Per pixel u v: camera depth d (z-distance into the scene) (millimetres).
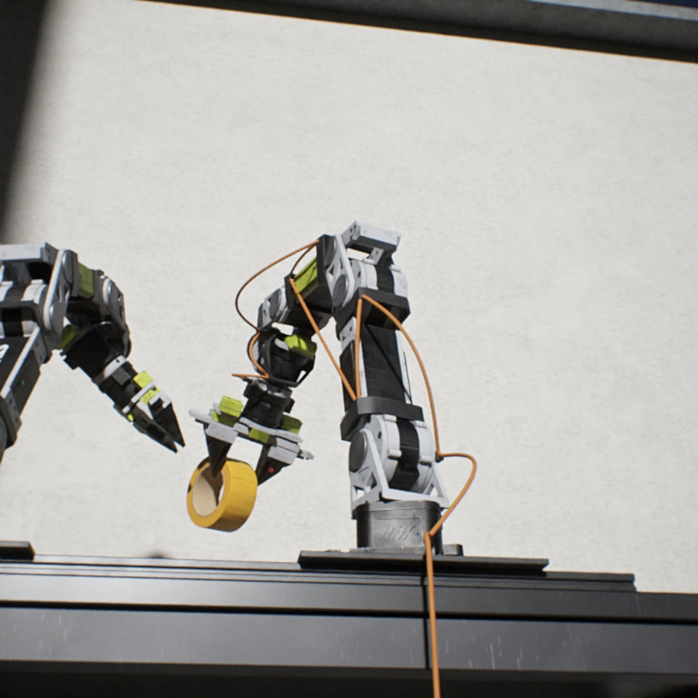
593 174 2552
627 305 2360
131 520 1917
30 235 2202
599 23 2744
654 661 844
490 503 2050
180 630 807
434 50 2689
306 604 820
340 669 814
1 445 984
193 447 2011
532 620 848
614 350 2289
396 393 1078
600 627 852
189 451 2006
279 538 1944
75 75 2451
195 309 2172
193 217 2293
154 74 2493
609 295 2366
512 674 837
